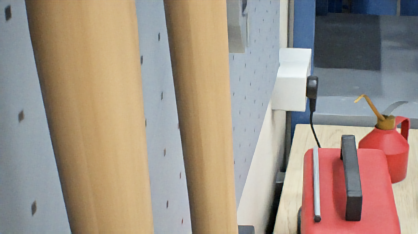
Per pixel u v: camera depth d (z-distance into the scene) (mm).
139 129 234
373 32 2095
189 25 358
